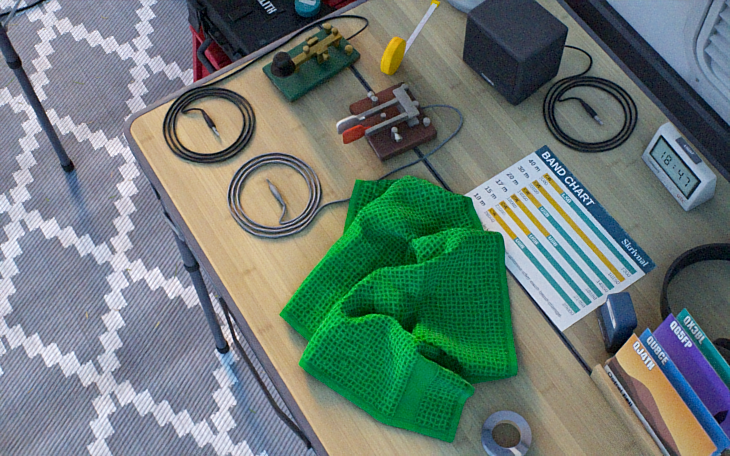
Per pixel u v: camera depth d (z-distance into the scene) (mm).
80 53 2252
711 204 1226
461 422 1105
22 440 1826
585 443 1089
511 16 1249
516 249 1204
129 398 1854
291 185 1259
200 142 1295
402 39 1309
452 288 1177
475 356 1116
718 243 1166
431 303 1171
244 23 1643
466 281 1182
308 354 1128
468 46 1298
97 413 1844
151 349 1901
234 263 1209
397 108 1290
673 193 1229
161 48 2250
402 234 1188
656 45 1336
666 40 1311
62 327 1929
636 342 1047
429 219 1218
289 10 1653
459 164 1266
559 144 1275
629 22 1365
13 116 2176
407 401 1113
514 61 1229
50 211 2057
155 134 1304
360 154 1278
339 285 1173
